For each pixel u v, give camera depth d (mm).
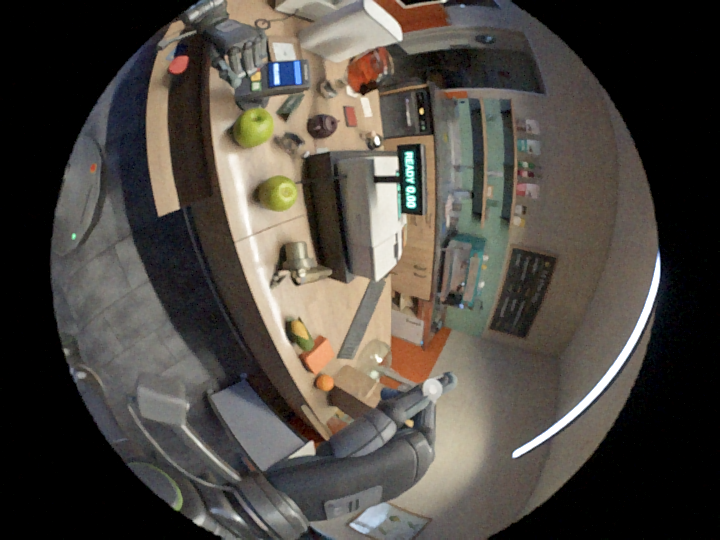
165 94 281
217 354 1264
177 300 991
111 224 556
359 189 513
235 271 659
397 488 84
